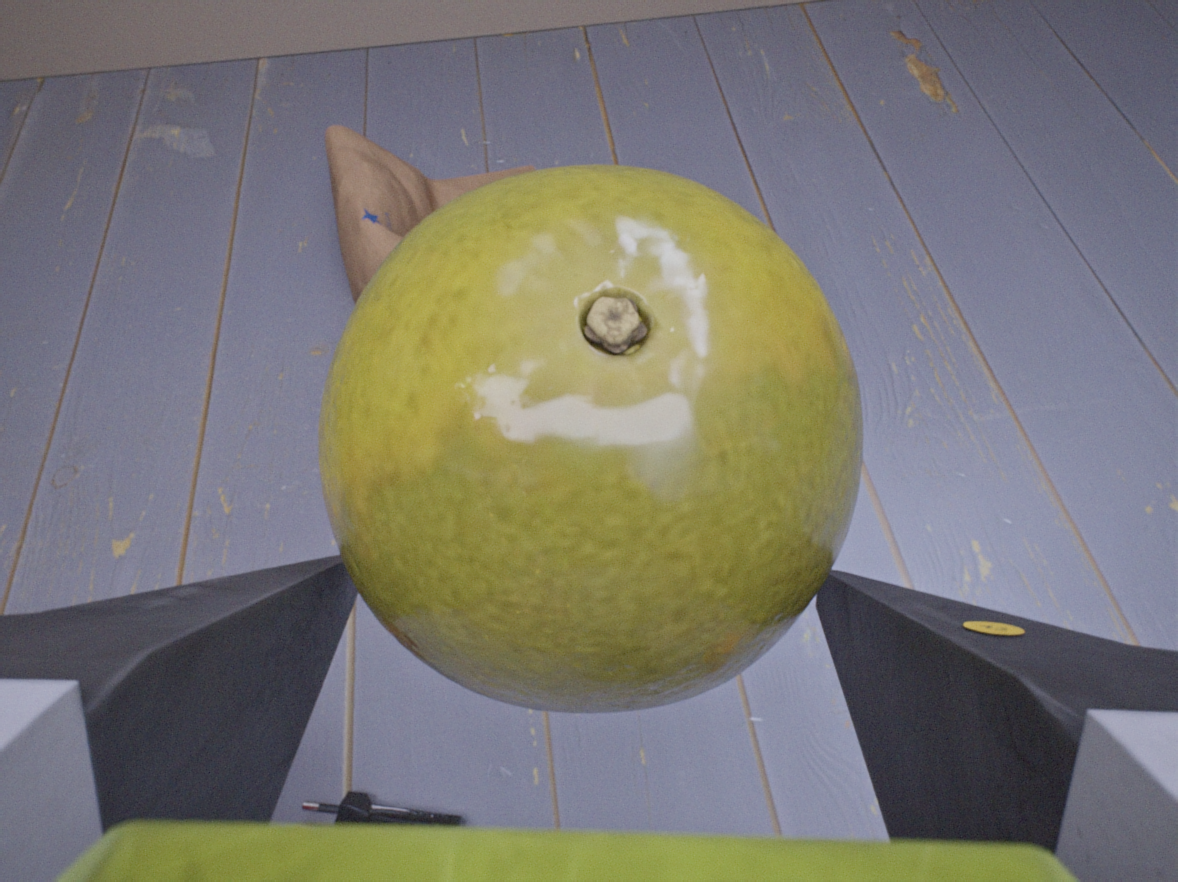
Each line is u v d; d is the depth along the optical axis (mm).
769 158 637
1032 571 440
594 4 731
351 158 533
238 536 462
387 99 690
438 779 388
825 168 629
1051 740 58
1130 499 463
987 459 480
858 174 624
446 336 75
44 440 502
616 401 72
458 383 73
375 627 430
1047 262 568
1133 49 705
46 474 488
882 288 558
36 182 638
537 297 75
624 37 735
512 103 684
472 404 73
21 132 673
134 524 468
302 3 695
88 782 56
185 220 611
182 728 68
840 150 640
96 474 487
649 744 394
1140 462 477
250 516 469
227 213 614
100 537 464
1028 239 581
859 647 99
